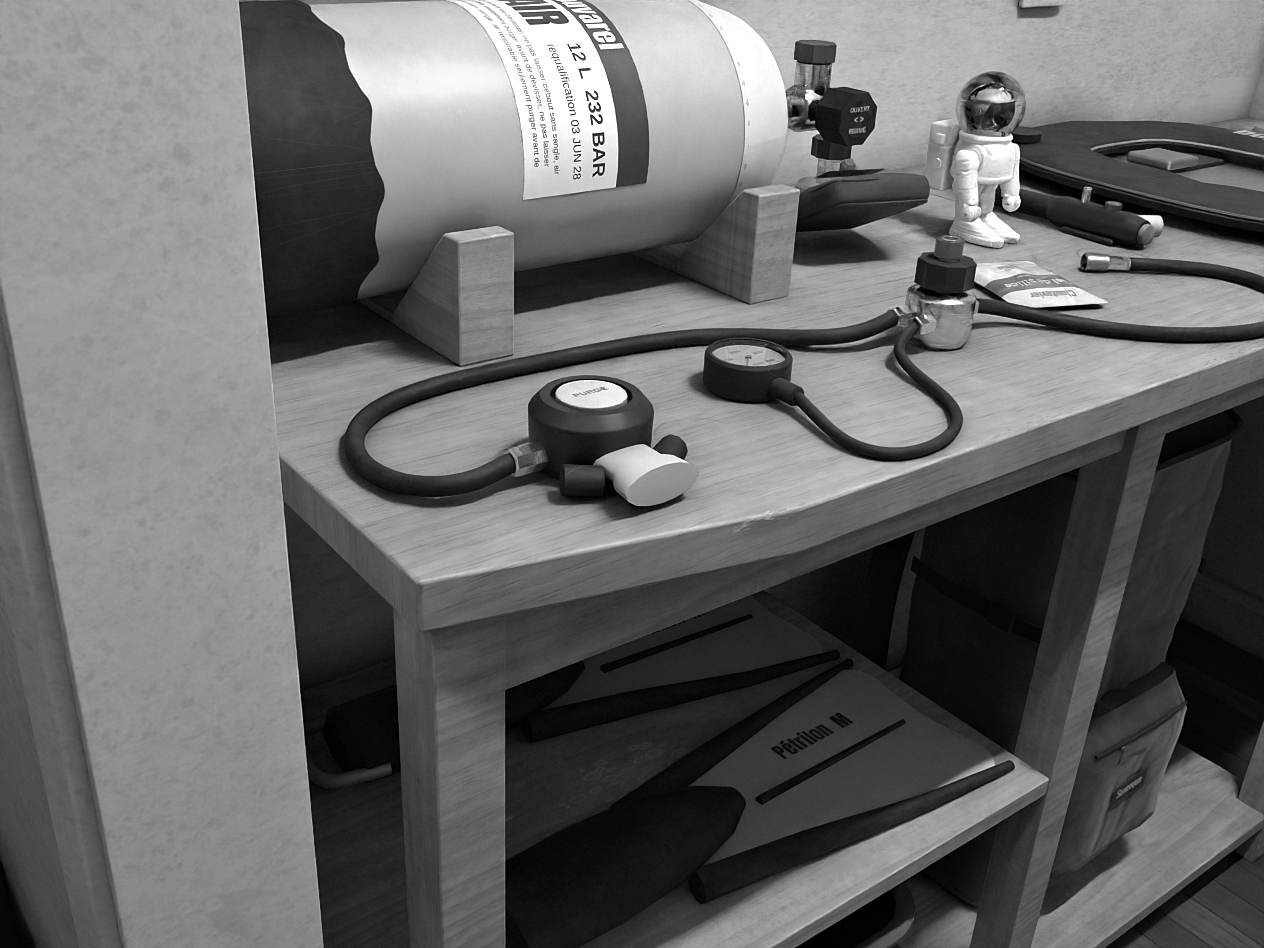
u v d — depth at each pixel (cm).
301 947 68.4
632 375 87.4
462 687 67.2
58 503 50.5
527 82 86.9
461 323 85.8
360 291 87.7
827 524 72.9
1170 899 162.7
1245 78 190.4
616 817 102.9
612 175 92.3
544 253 94.8
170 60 46.6
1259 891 164.7
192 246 49.8
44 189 45.7
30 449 49.1
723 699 127.4
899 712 125.6
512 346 89.2
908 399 85.7
